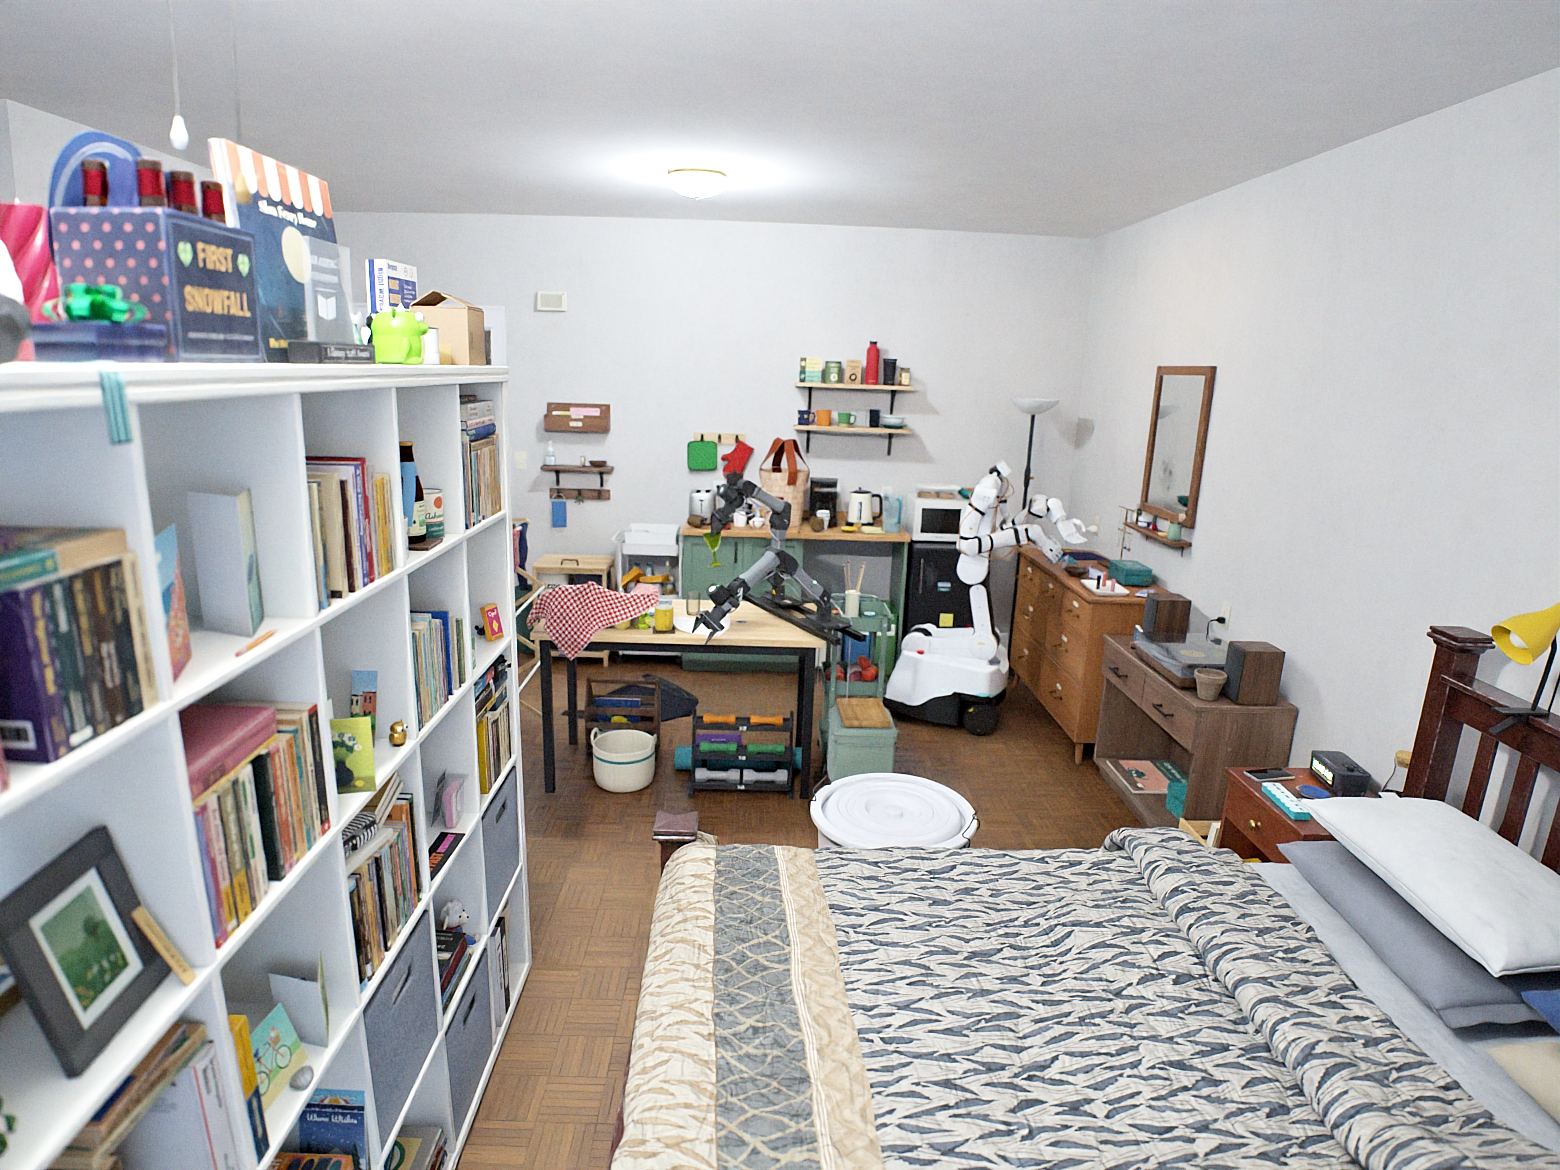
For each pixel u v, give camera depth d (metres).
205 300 1.042
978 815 3.774
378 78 2.686
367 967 1.541
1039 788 4.041
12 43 2.312
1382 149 2.785
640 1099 1.474
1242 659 3.161
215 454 1.247
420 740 1.754
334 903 1.429
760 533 5.182
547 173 4.053
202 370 1.002
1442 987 1.683
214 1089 1.071
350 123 3.215
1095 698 4.185
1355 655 2.900
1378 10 1.893
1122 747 4.171
